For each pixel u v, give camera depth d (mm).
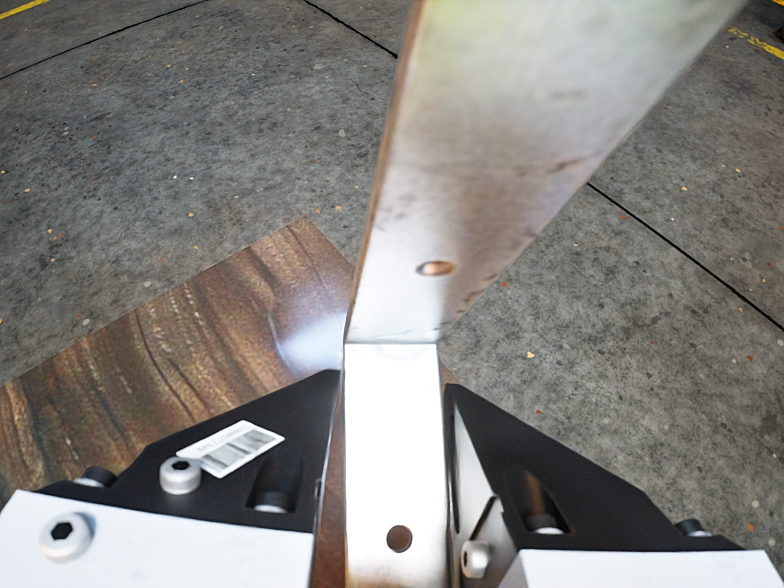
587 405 947
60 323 1057
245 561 55
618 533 70
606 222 1246
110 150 1433
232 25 1924
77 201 1299
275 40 1833
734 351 1016
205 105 1567
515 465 88
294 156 1400
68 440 175
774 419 919
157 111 1553
